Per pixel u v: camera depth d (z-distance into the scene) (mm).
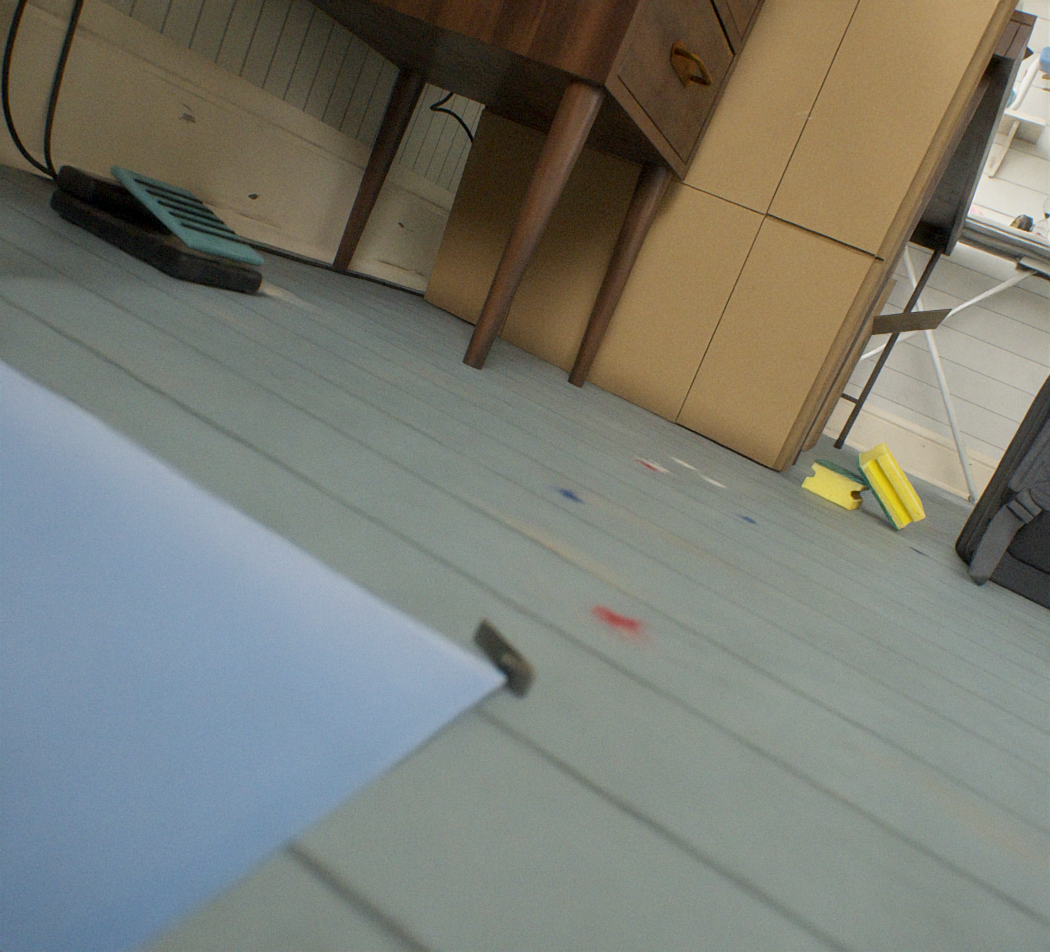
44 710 165
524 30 846
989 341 3336
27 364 347
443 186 1574
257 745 180
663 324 1237
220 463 335
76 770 155
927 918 237
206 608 213
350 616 241
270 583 235
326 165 1259
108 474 254
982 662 589
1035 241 2884
